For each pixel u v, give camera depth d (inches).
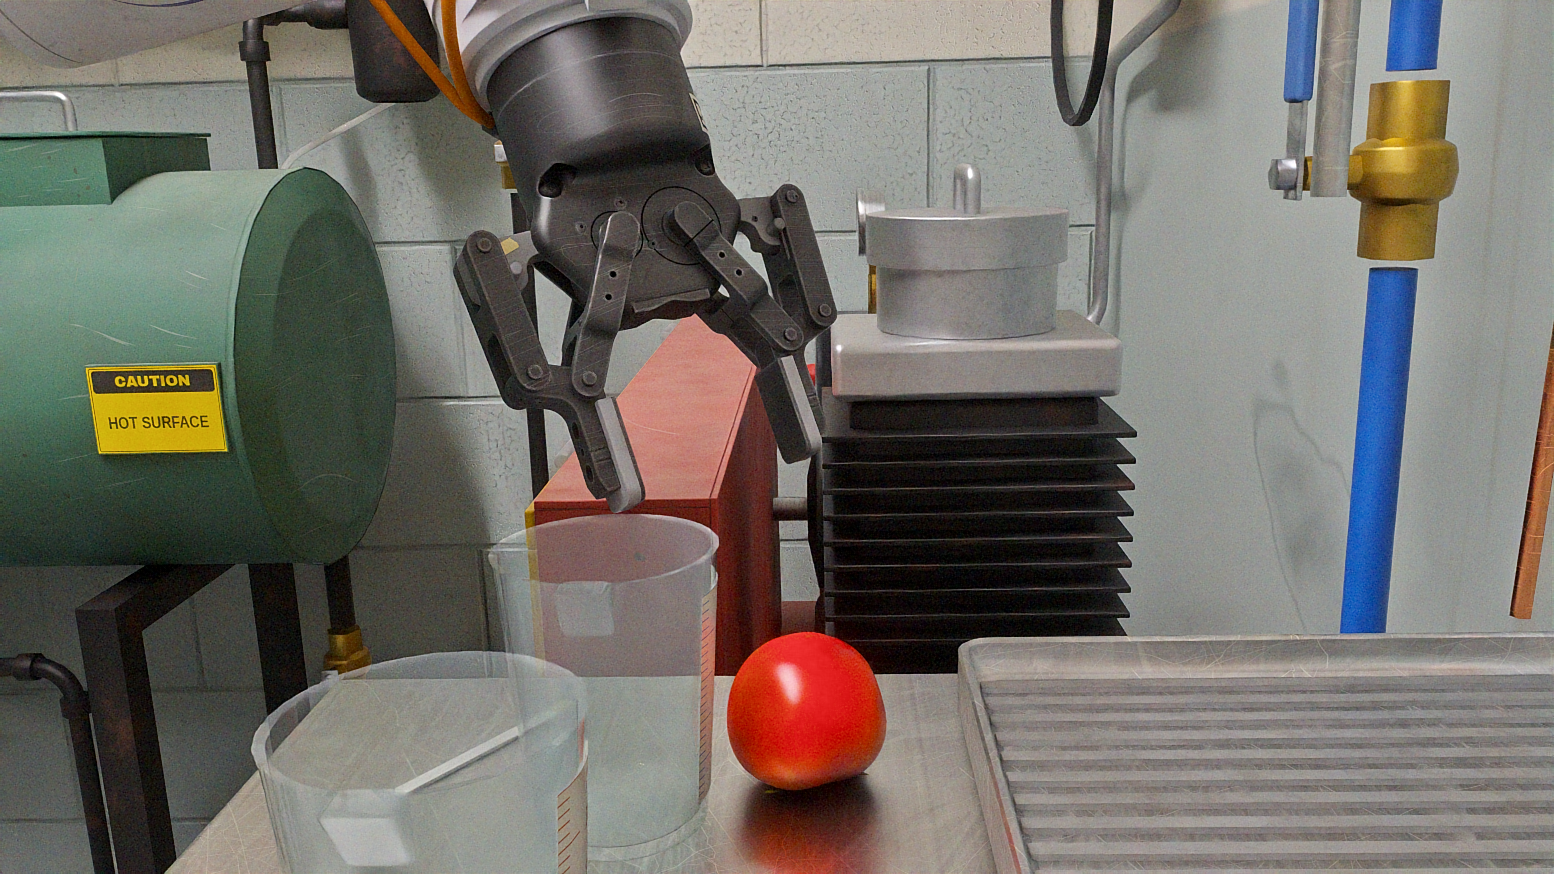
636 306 17.48
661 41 17.80
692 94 18.15
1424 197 21.85
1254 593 40.00
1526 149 24.08
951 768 17.43
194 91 60.75
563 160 17.09
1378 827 14.37
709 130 60.35
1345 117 13.94
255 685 67.92
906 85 59.56
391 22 18.35
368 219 61.89
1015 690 18.27
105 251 45.38
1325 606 34.27
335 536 51.82
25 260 45.34
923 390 28.56
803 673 16.37
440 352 63.32
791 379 18.19
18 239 45.86
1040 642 18.84
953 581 29.85
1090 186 60.35
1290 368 36.55
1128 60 55.17
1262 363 38.89
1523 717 16.93
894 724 18.79
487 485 64.85
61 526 47.29
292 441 47.29
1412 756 15.94
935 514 28.91
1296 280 35.96
